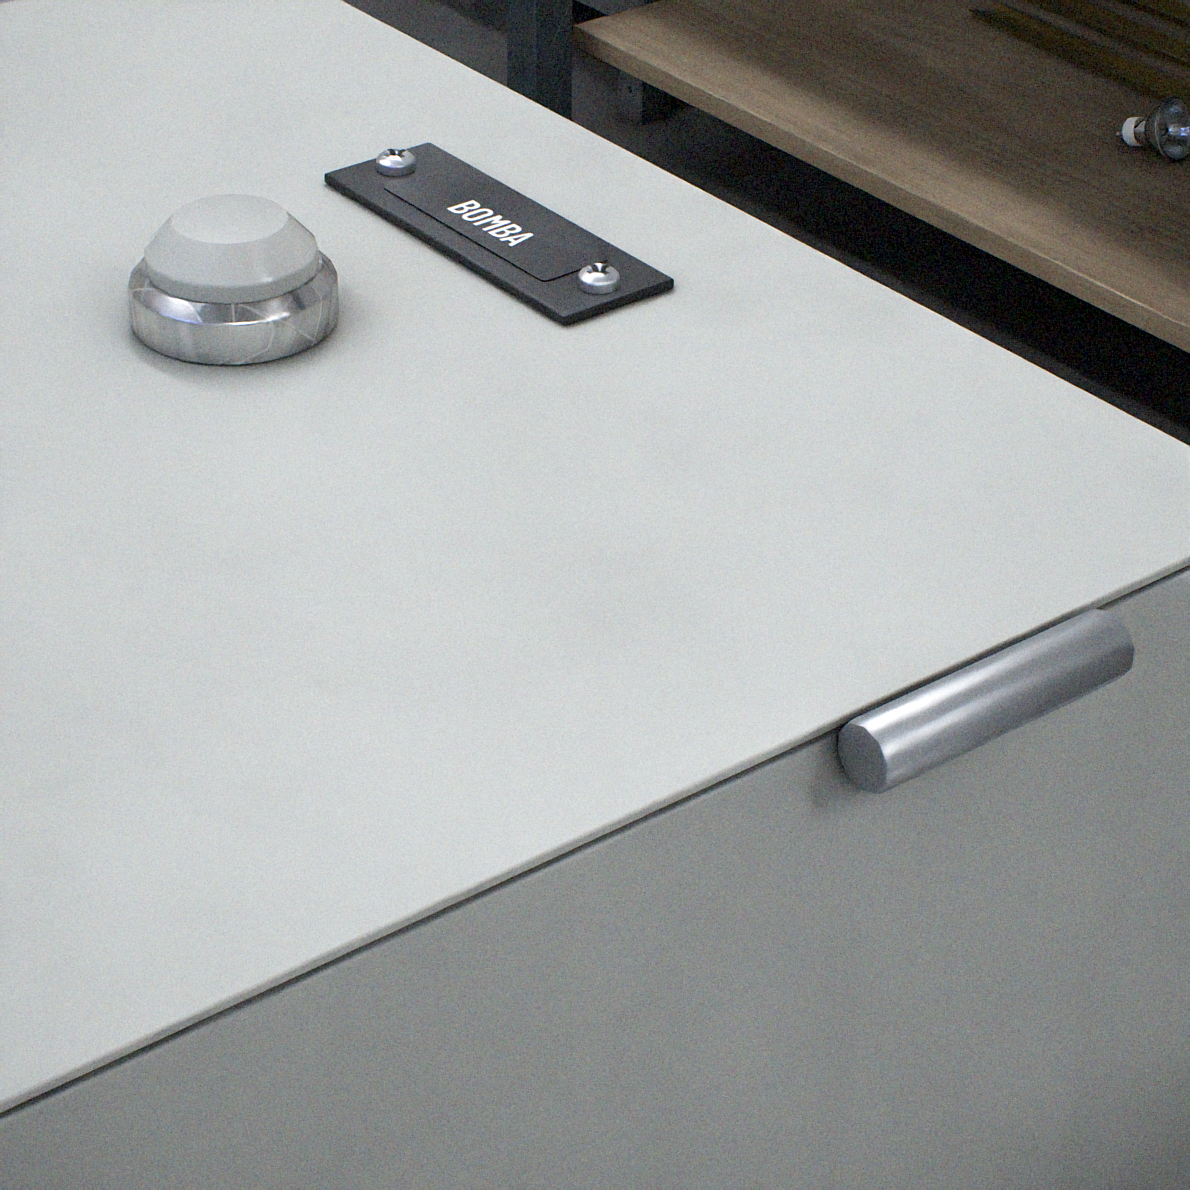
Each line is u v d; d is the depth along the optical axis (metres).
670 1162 0.371
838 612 0.374
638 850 0.342
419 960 0.327
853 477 0.401
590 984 0.347
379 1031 0.328
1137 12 2.679
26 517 0.391
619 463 0.404
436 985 0.331
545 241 0.455
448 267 0.452
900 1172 0.403
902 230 2.725
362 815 0.338
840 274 0.451
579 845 0.336
